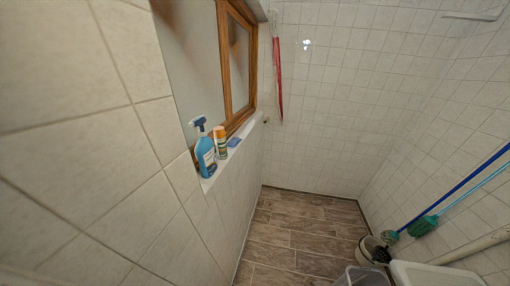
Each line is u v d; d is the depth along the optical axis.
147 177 0.252
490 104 0.688
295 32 1.067
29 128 0.113
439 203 0.865
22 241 0.114
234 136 0.921
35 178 0.119
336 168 1.727
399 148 1.332
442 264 0.776
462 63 0.842
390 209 1.322
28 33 0.103
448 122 0.903
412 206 1.091
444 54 0.927
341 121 1.394
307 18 1.000
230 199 0.782
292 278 1.172
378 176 1.592
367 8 0.894
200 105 0.625
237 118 1.116
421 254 0.940
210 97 0.696
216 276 0.698
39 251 0.125
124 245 0.217
